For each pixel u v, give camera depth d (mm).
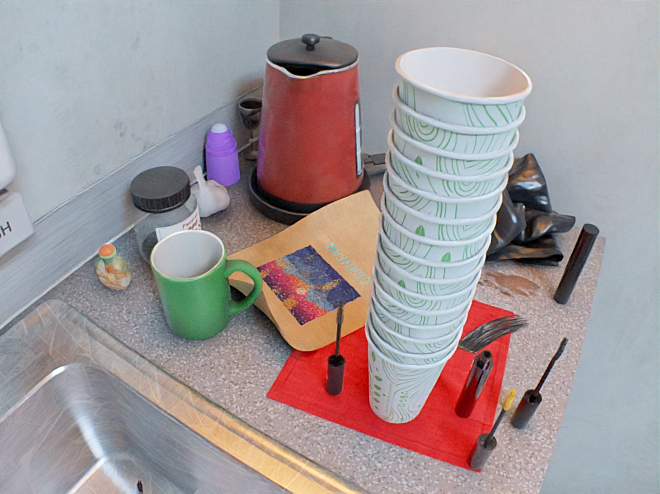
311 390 509
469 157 276
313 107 619
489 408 493
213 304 527
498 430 475
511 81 298
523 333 570
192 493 573
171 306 520
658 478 922
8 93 471
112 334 556
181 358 535
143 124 662
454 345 400
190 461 514
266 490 446
